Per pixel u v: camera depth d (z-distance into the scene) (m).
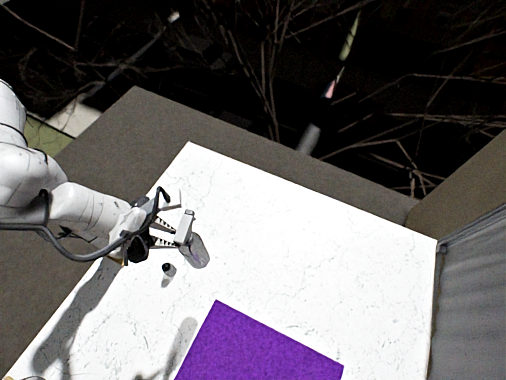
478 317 0.797
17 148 0.352
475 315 0.811
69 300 1.022
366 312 1.001
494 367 0.683
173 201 0.455
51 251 1.952
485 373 0.702
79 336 0.961
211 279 1.061
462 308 0.884
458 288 0.945
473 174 1.384
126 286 1.047
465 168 1.498
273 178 1.297
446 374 0.834
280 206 1.222
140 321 0.986
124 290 1.040
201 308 1.008
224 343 0.947
